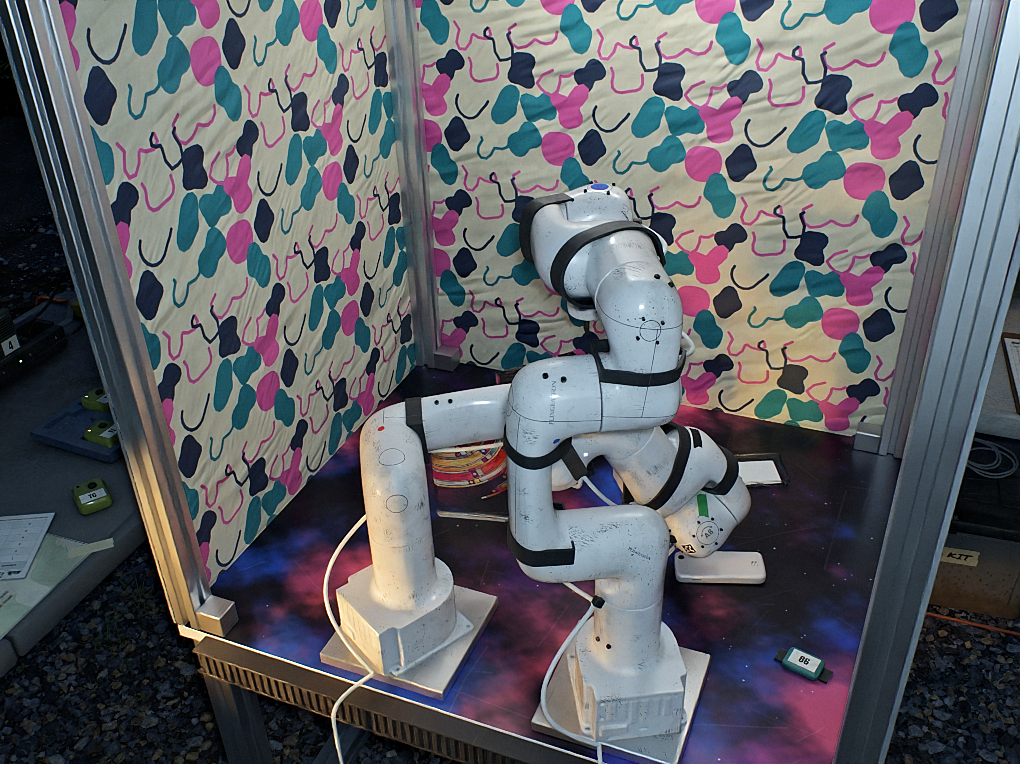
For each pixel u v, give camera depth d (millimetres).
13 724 2171
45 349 2045
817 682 1244
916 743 2045
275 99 1363
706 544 1278
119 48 1081
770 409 1729
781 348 1661
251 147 1332
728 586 1395
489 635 1330
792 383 1687
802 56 1413
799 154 1486
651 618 1118
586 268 1013
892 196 1463
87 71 1046
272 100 1357
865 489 1570
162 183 1184
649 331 917
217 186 1281
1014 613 2312
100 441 1746
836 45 1388
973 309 726
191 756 2082
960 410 761
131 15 1089
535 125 1629
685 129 1534
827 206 1509
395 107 1668
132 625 2422
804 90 1436
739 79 1464
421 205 1752
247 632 1348
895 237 1493
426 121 1704
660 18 1463
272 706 2186
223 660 1310
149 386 1169
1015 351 1950
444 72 1644
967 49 1291
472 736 1195
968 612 2367
